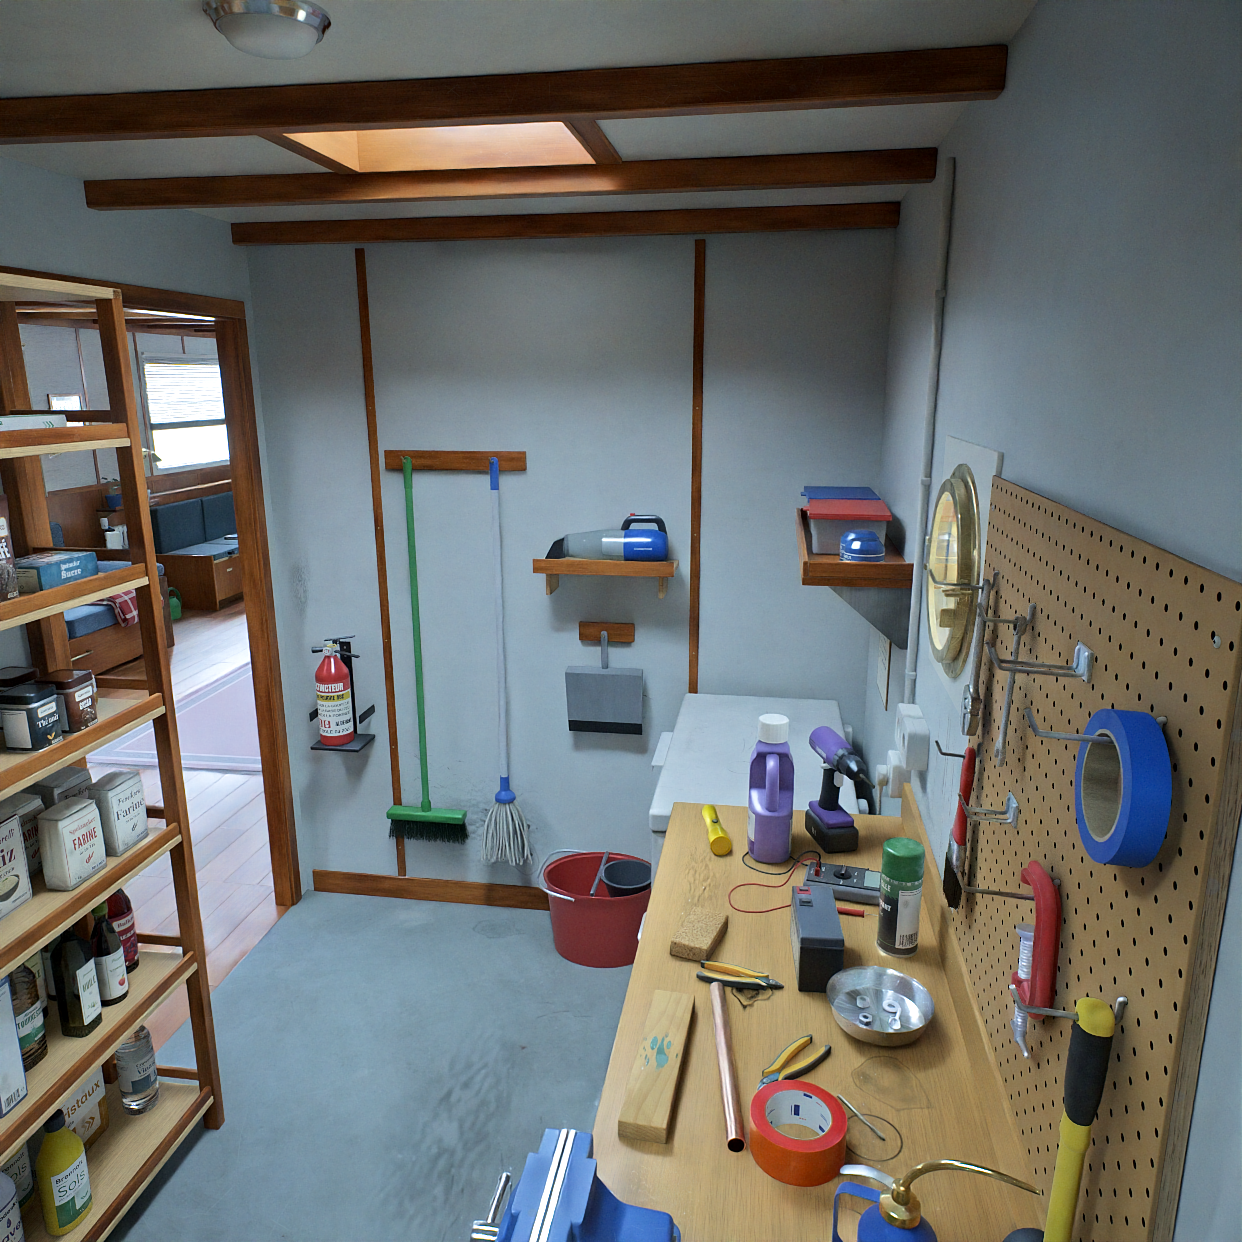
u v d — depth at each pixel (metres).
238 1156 2.279
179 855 2.177
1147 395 0.791
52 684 1.862
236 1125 2.372
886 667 2.417
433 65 1.426
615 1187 1.094
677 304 2.759
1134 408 0.819
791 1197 1.080
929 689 1.797
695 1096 1.230
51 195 2.150
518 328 2.849
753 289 2.716
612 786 3.166
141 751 4.747
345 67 1.435
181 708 5.365
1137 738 0.654
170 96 1.552
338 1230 2.080
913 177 1.961
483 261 2.818
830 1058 1.298
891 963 1.507
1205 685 0.617
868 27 1.282
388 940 3.142
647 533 2.833
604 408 2.866
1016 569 1.100
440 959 3.037
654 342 2.796
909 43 1.344
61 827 1.894
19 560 1.910
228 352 2.889
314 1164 2.253
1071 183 1.026
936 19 1.256
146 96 1.558
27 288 1.674
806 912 1.479
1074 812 0.866
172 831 2.134
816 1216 1.056
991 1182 1.101
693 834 1.933
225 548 7.819
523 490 2.968
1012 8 1.223
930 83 1.374
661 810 2.182
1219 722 0.596
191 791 4.291
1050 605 0.961
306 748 3.319
